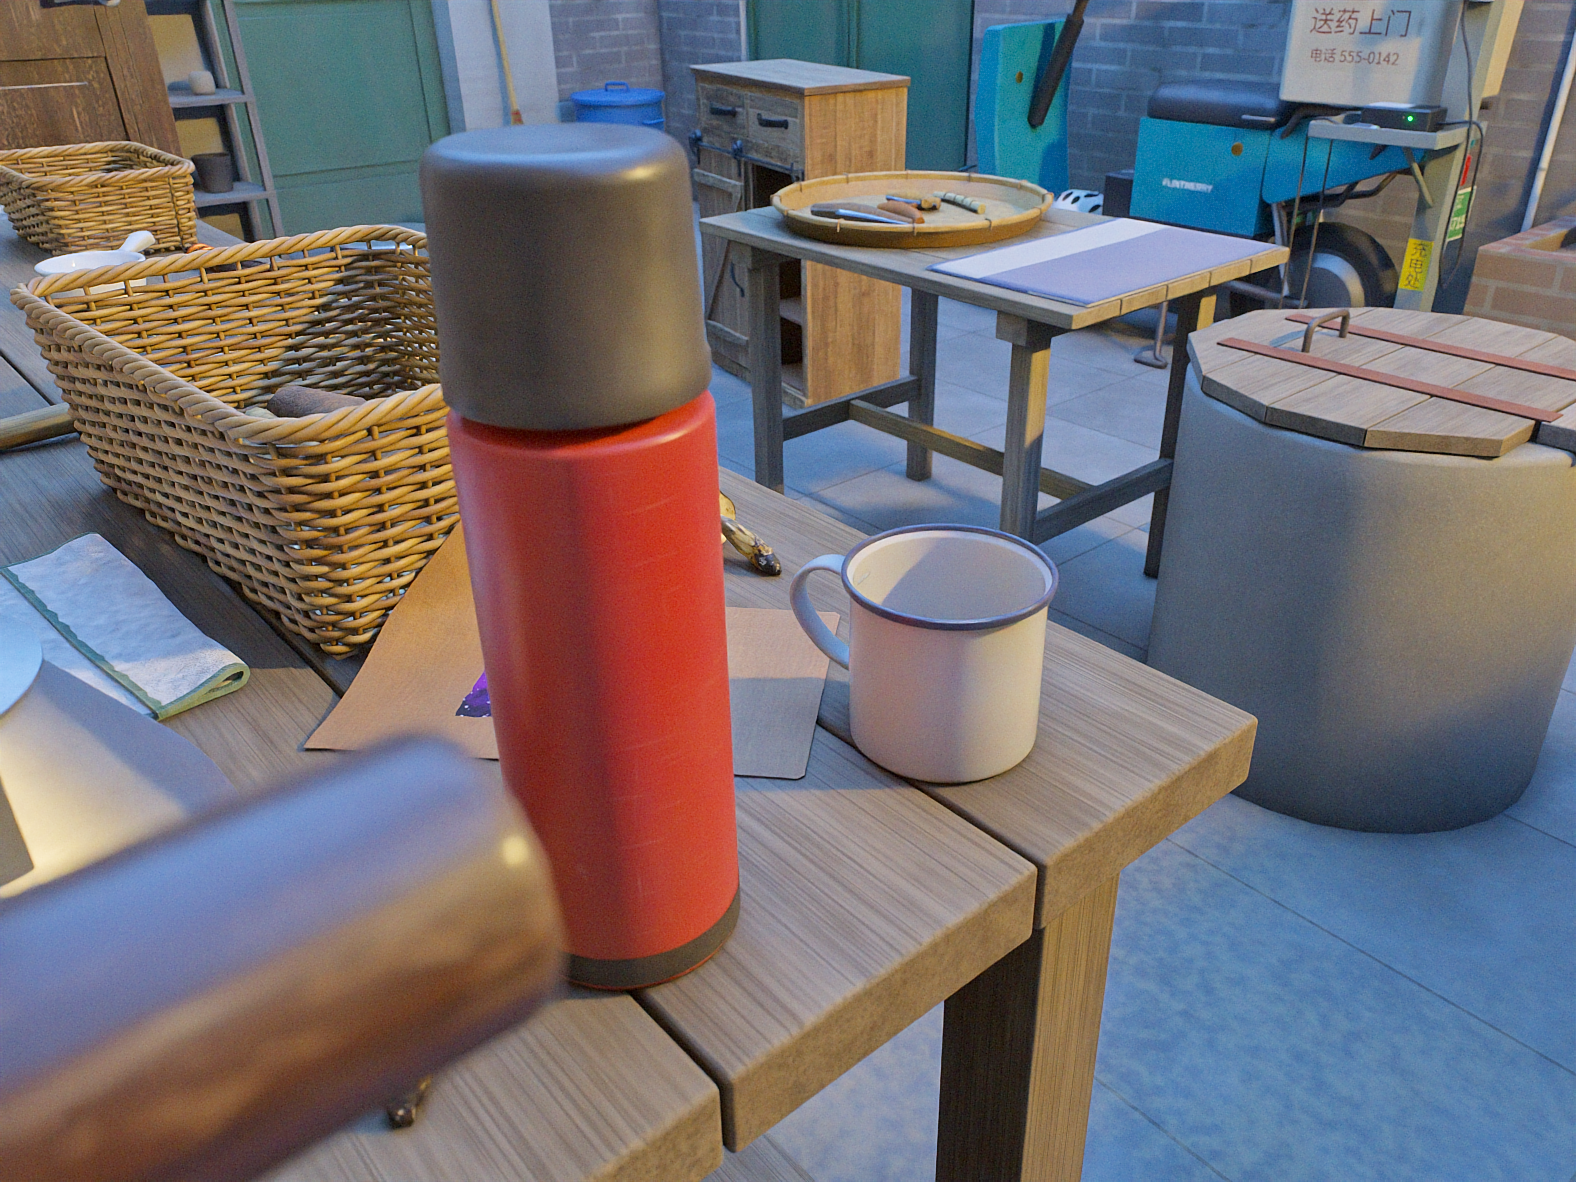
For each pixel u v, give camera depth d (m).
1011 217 2.126
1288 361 1.720
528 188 0.292
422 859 0.093
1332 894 1.626
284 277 0.844
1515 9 2.867
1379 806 1.712
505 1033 0.100
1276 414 1.566
